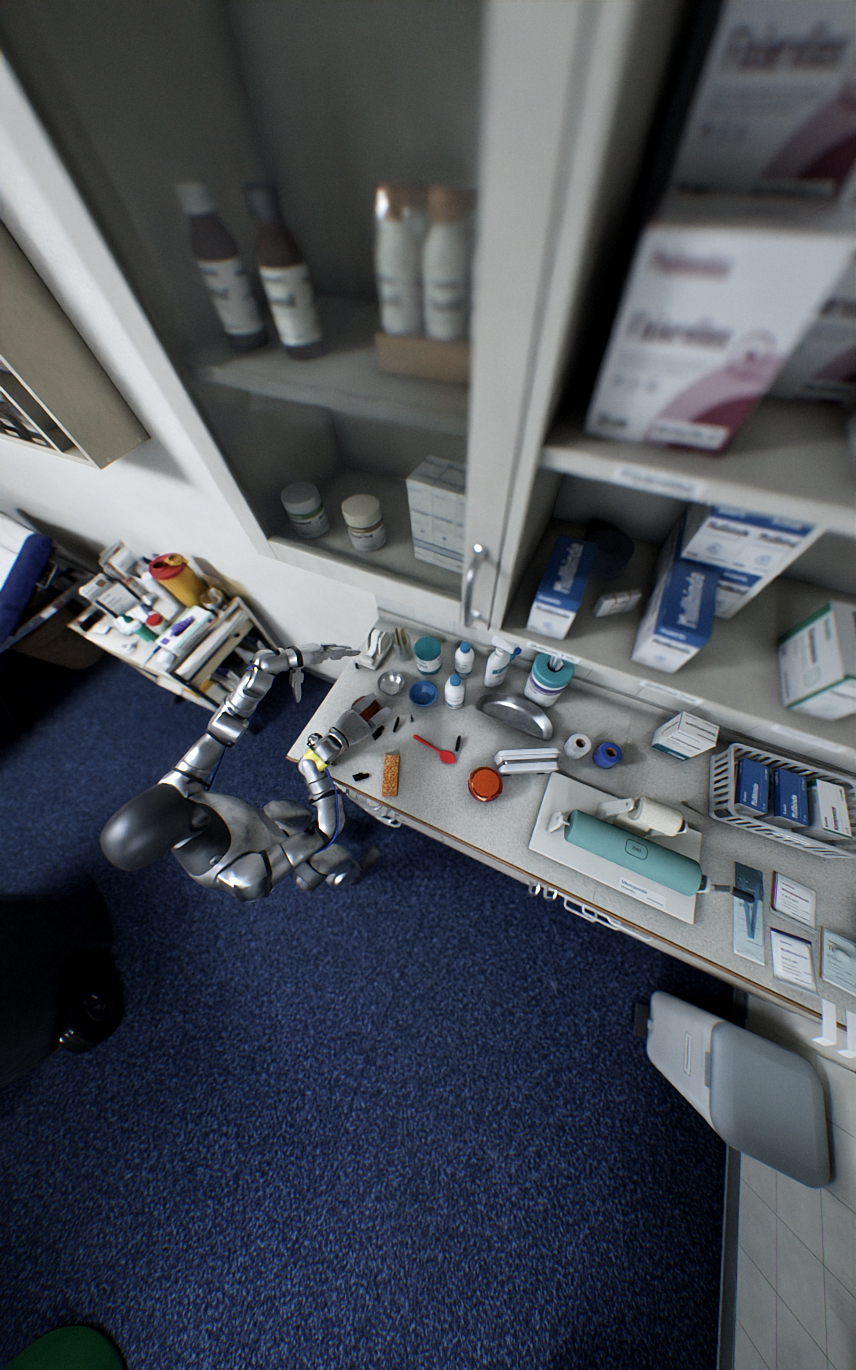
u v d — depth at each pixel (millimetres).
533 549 601
